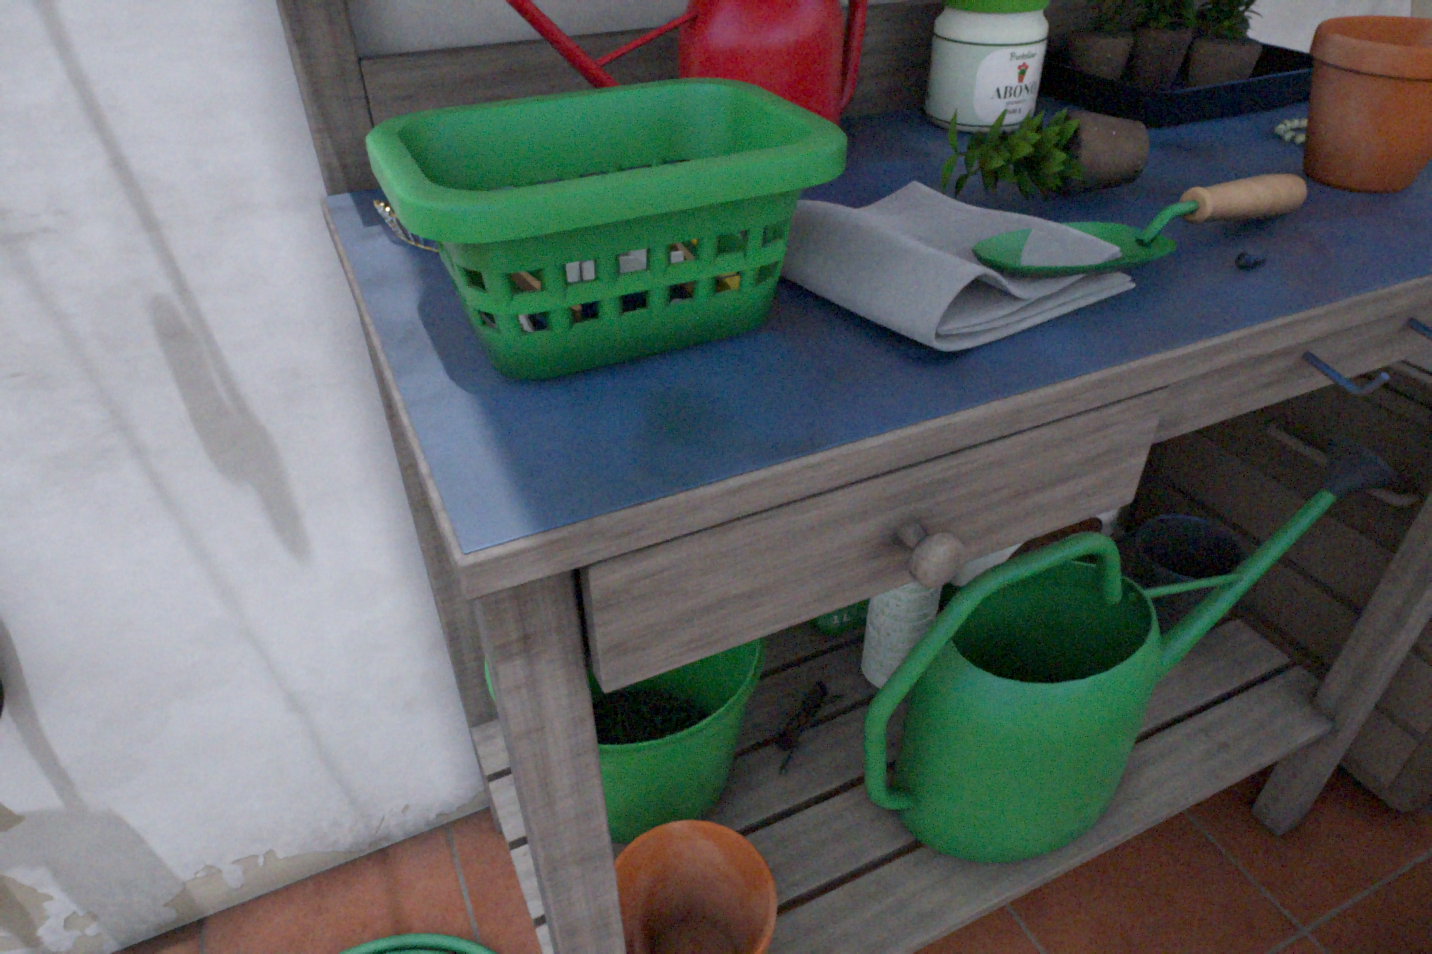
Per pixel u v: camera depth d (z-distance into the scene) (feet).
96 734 3.068
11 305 2.306
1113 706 2.766
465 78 2.324
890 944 2.901
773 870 3.104
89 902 3.439
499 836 4.014
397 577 3.254
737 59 2.114
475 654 3.393
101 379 2.489
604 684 1.482
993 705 2.721
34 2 2.020
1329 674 3.537
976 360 1.620
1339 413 3.711
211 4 2.156
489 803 3.911
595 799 1.720
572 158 1.714
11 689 2.853
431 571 3.106
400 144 1.458
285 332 2.632
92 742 3.078
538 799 1.647
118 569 2.795
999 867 3.105
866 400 1.516
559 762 1.618
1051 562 2.662
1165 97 2.630
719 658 3.455
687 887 2.875
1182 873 3.851
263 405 2.718
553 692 1.515
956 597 2.621
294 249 2.524
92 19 2.078
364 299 1.841
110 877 3.419
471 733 3.585
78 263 2.320
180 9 2.136
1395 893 3.773
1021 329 1.697
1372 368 2.122
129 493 2.686
